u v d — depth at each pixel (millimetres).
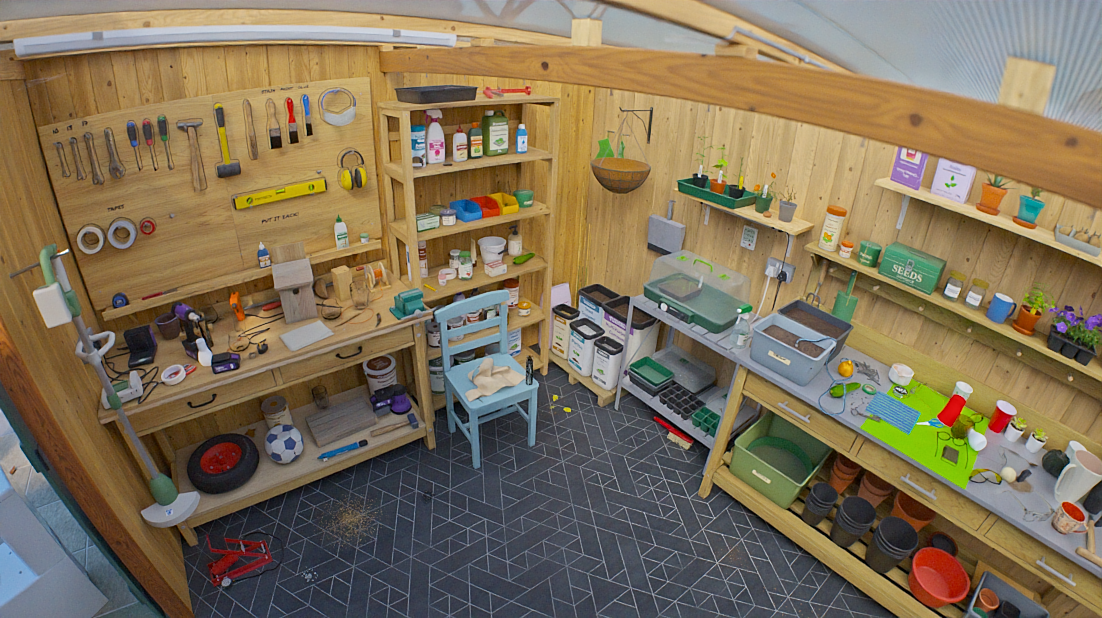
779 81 811
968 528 1387
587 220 3630
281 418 2514
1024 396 1574
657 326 3214
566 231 3568
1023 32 400
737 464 2340
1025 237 1462
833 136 2028
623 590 2048
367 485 2536
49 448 1143
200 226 2027
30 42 774
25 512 1293
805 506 2083
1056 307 1334
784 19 750
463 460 2752
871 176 1938
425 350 2767
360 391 2932
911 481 1559
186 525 1983
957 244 1701
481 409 2524
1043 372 1494
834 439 1814
